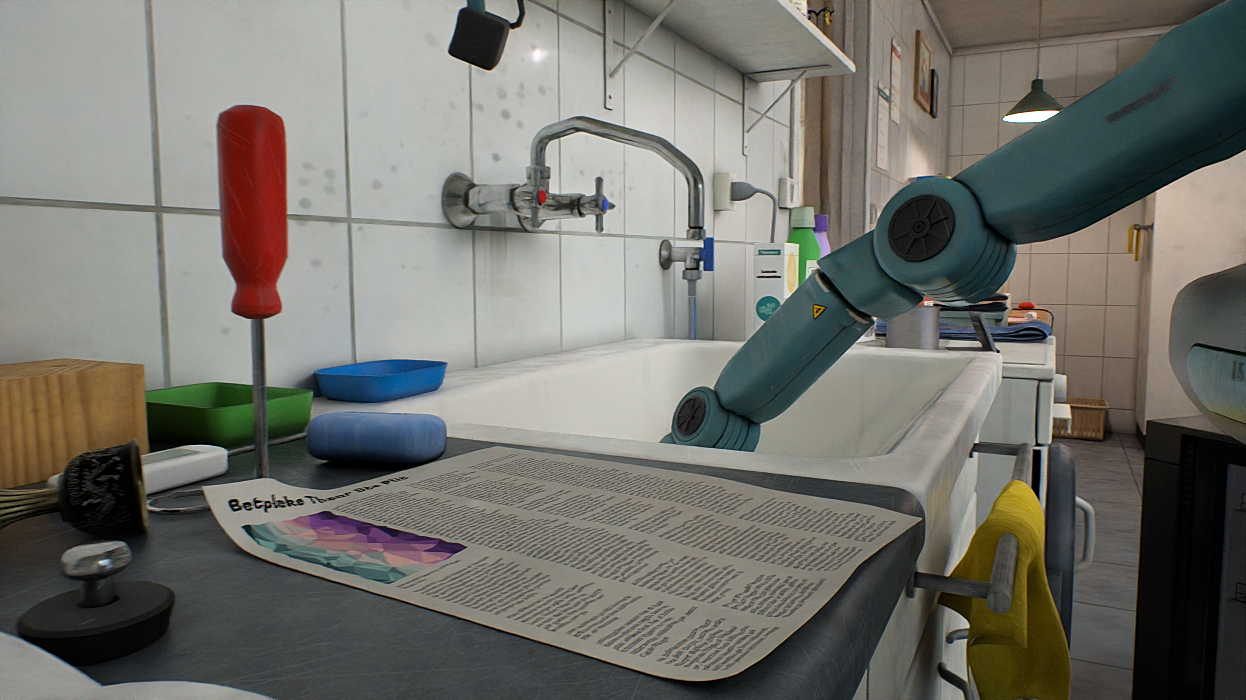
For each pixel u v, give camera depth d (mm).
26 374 501
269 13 755
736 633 289
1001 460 1330
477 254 1039
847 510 431
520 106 1110
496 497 446
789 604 312
